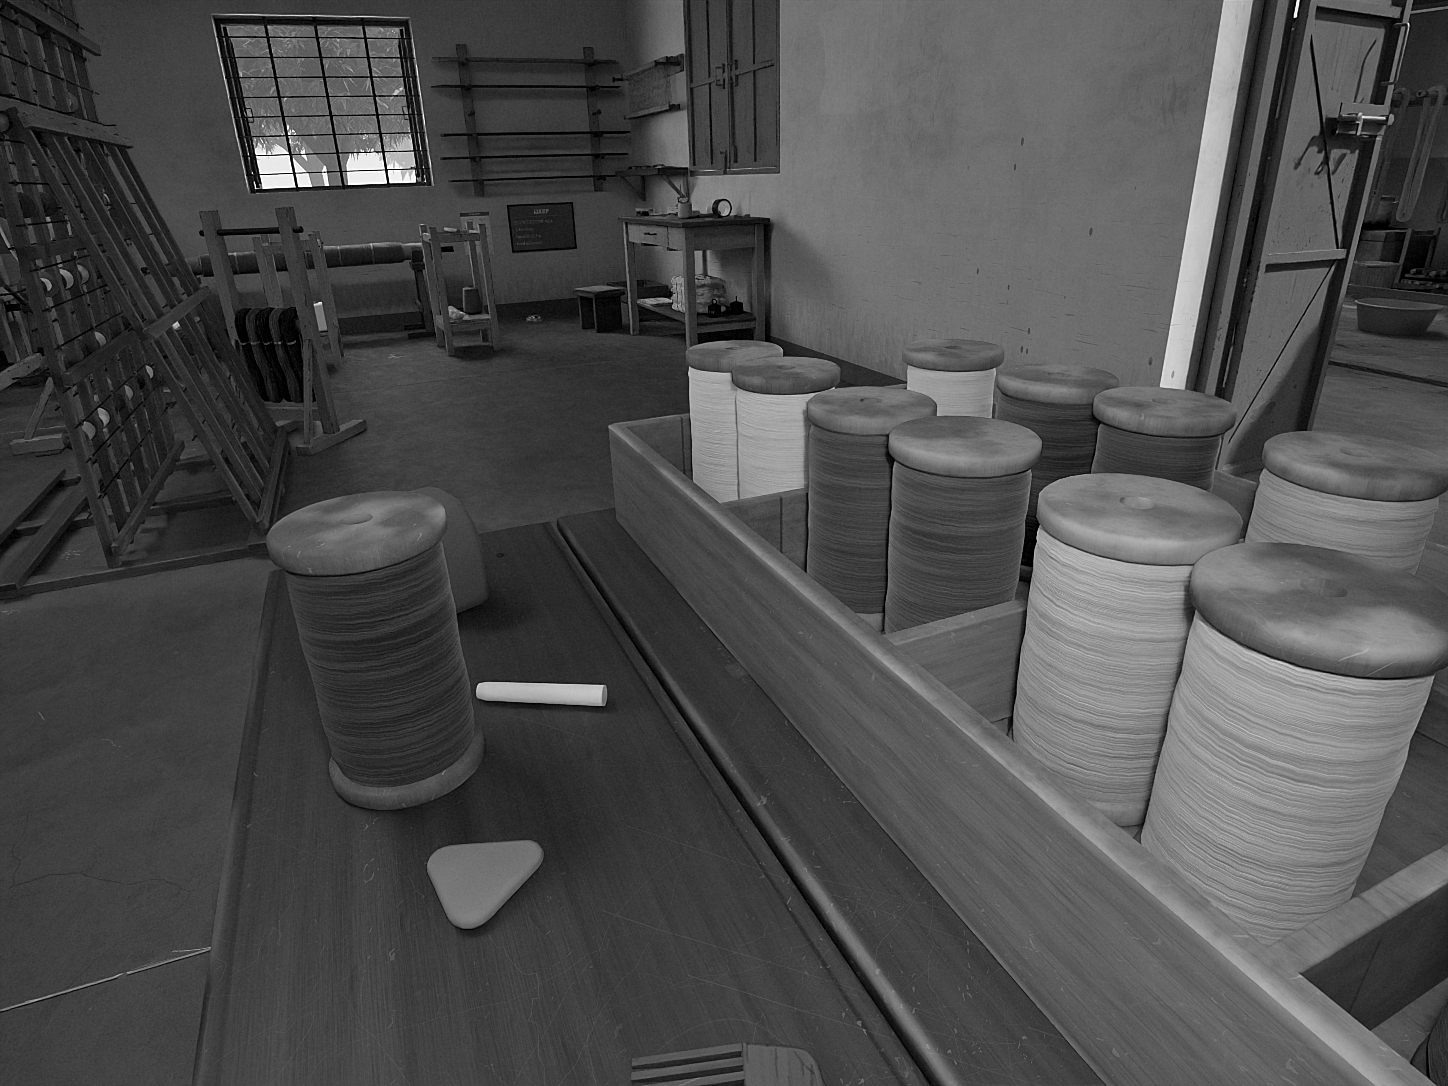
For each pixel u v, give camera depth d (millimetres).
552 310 6537
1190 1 2141
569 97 6030
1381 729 196
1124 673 263
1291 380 2659
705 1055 221
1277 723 204
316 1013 240
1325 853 212
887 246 3586
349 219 5745
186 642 1889
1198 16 2130
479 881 278
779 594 349
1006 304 2993
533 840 304
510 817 315
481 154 5934
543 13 5764
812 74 3864
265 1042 231
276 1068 224
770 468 471
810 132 3977
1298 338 2597
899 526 352
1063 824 211
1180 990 184
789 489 474
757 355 506
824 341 4229
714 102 4914
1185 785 231
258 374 3280
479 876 280
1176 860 238
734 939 262
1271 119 2216
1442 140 6730
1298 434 335
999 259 2982
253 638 1900
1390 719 195
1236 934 175
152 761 1490
